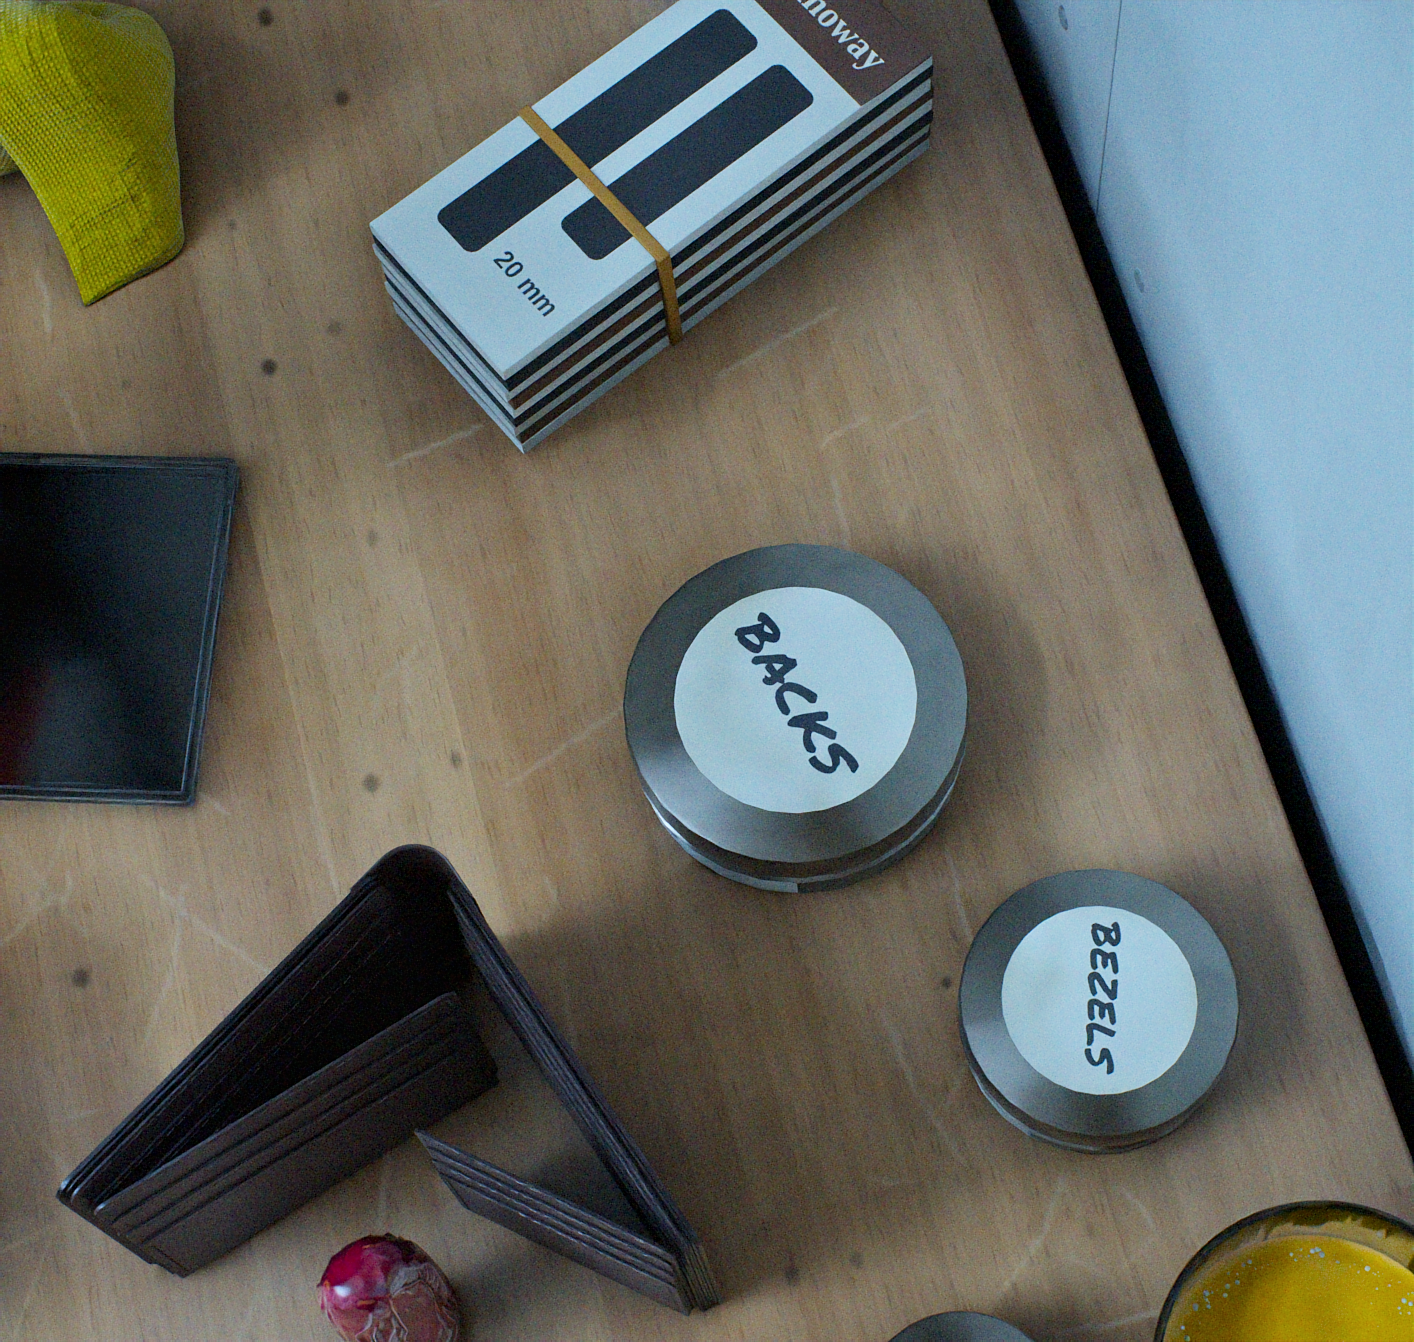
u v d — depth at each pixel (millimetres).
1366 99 542
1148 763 734
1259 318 662
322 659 761
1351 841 711
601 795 742
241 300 804
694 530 768
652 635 725
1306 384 638
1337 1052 703
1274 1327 575
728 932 726
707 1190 702
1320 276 604
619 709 750
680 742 714
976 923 722
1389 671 634
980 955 692
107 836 747
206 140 824
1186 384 754
